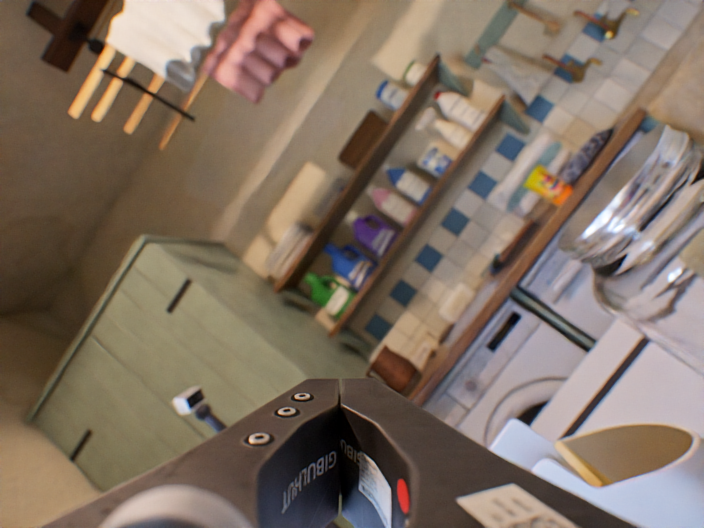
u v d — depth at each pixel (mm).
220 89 2299
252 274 2157
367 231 1957
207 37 1149
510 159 1969
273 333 1686
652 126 1309
